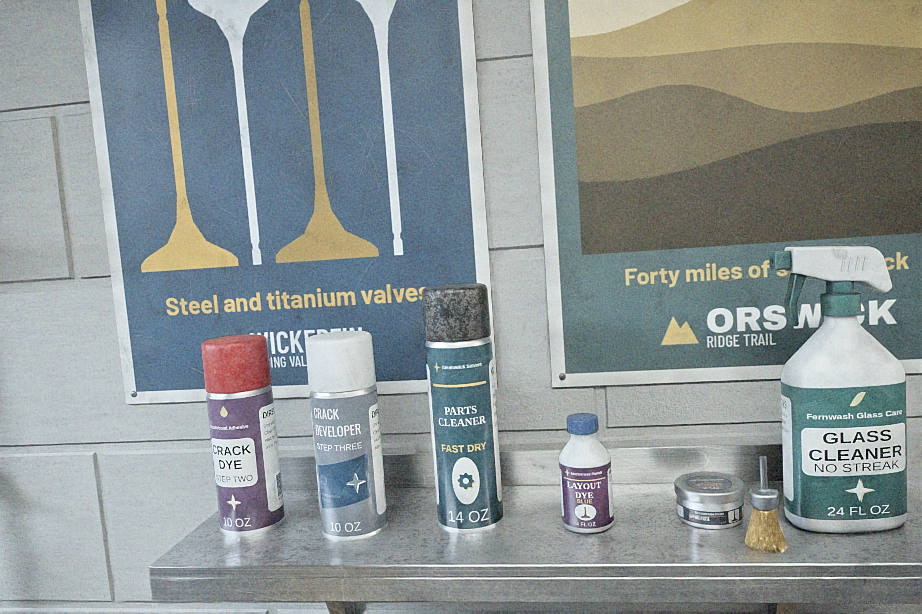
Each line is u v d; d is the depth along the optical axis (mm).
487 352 699
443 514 713
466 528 701
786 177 752
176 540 900
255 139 826
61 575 929
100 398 893
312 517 773
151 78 836
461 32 781
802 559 603
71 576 927
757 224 761
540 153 784
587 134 775
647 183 772
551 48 770
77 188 868
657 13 752
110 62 840
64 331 890
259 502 737
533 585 630
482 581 636
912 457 768
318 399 697
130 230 860
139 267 863
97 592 924
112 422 895
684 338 784
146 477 896
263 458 739
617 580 619
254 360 730
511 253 808
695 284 776
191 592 677
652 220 775
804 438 641
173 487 892
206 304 856
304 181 824
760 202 758
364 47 798
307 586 660
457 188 800
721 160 759
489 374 702
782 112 745
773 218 758
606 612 837
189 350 866
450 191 802
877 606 794
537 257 804
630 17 756
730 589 606
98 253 873
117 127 848
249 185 833
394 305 825
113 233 863
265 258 840
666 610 827
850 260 632
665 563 613
